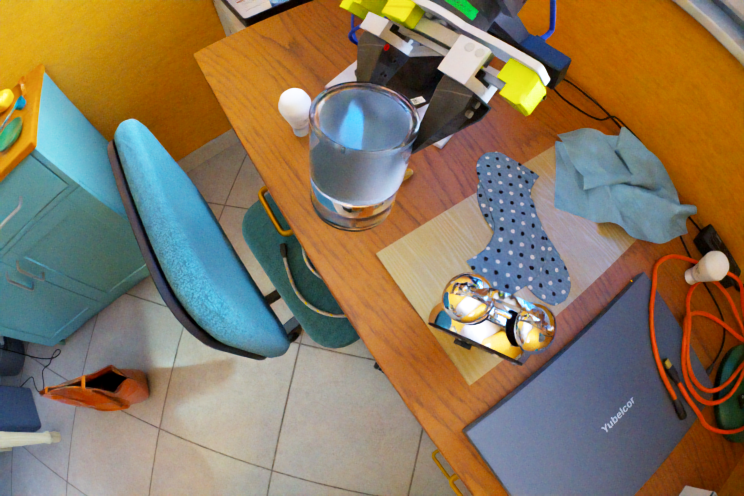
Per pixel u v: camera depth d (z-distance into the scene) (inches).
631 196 18.45
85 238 31.92
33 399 39.67
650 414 13.85
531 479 13.15
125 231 35.53
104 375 39.83
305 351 44.56
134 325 45.12
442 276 17.09
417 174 19.13
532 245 17.46
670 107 17.82
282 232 20.58
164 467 38.43
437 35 7.64
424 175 19.11
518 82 6.99
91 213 29.83
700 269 15.34
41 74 22.55
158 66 35.36
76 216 28.81
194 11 32.16
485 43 7.23
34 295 31.30
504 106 21.03
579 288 16.88
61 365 42.32
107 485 36.51
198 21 33.69
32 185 21.93
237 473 38.87
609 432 13.69
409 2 7.36
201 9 32.51
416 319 16.51
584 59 21.95
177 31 33.03
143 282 47.38
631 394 14.26
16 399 35.61
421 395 15.35
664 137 19.62
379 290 16.97
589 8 18.51
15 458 35.46
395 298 16.85
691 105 16.22
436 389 15.43
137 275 43.38
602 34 19.10
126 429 39.86
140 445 39.23
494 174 18.91
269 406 42.08
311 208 18.41
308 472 39.31
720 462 13.14
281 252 28.87
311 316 27.57
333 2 25.25
